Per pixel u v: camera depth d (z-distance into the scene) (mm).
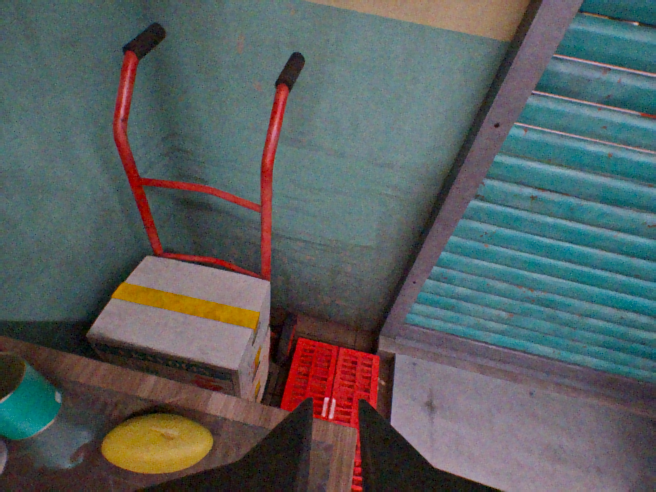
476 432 1266
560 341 1298
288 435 99
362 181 1035
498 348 1397
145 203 812
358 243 1220
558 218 943
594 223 922
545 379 1425
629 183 831
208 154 1080
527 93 714
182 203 1226
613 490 1195
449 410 1305
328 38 784
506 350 1395
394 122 889
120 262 954
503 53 736
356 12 738
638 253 955
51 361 525
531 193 897
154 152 990
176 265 904
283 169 1062
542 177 857
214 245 1393
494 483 1167
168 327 775
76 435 461
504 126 770
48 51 610
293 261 1363
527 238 999
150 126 944
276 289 1521
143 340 746
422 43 753
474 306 1261
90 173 771
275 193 1136
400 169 981
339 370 1362
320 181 1066
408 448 93
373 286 1371
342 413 1274
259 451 91
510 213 951
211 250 1419
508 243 1021
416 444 1218
